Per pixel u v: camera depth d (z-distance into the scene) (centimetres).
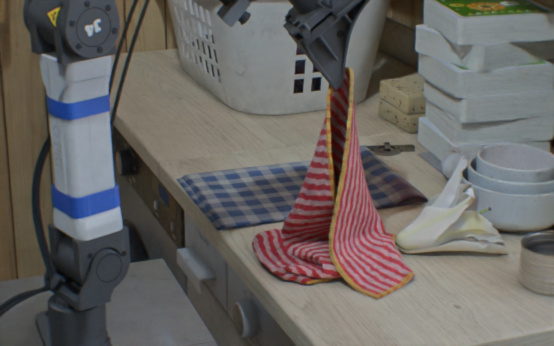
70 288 130.6
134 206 223.7
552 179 158.7
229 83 209.5
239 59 204.5
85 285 126.1
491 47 175.7
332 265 143.8
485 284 143.9
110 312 142.5
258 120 206.2
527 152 165.7
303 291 141.8
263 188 173.0
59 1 117.6
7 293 147.4
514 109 179.9
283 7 199.0
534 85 180.0
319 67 139.2
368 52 210.7
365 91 216.4
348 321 134.5
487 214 157.8
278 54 203.0
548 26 177.5
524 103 180.0
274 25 200.1
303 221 147.2
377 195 170.2
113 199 126.5
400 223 162.0
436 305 138.4
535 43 180.4
